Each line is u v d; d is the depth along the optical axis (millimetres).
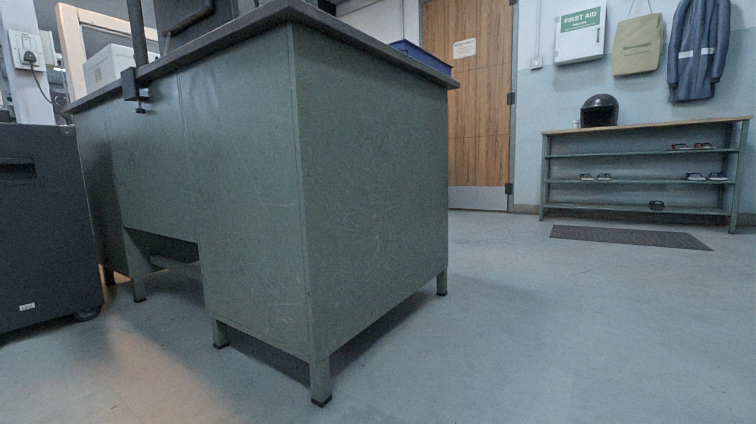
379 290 802
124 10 3591
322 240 624
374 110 742
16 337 980
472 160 3000
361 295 740
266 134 611
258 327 724
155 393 710
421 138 945
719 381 683
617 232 2002
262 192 644
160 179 909
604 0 2193
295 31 542
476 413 621
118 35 1930
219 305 815
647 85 2227
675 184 2216
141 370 794
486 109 2863
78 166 1019
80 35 1767
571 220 2442
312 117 585
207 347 886
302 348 641
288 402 668
